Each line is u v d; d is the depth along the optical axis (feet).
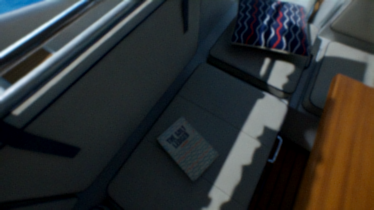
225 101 2.265
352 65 2.539
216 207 1.727
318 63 2.697
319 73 2.516
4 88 5.481
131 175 1.876
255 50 2.673
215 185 1.813
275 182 3.194
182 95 2.340
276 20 2.493
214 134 2.057
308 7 3.794
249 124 2.123
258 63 2.571
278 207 3.013
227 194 1.778
